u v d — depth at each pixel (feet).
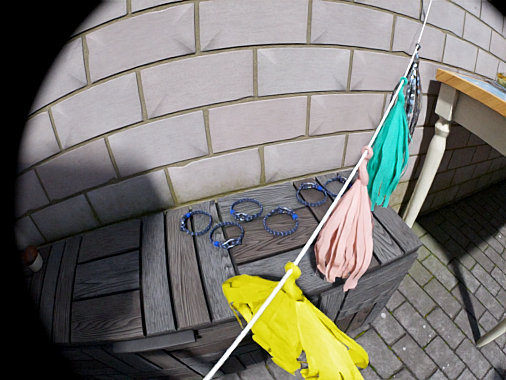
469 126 2.016
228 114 1.755
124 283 1.348
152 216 1.829
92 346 1.053
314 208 1.972
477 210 4.196
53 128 1.117
